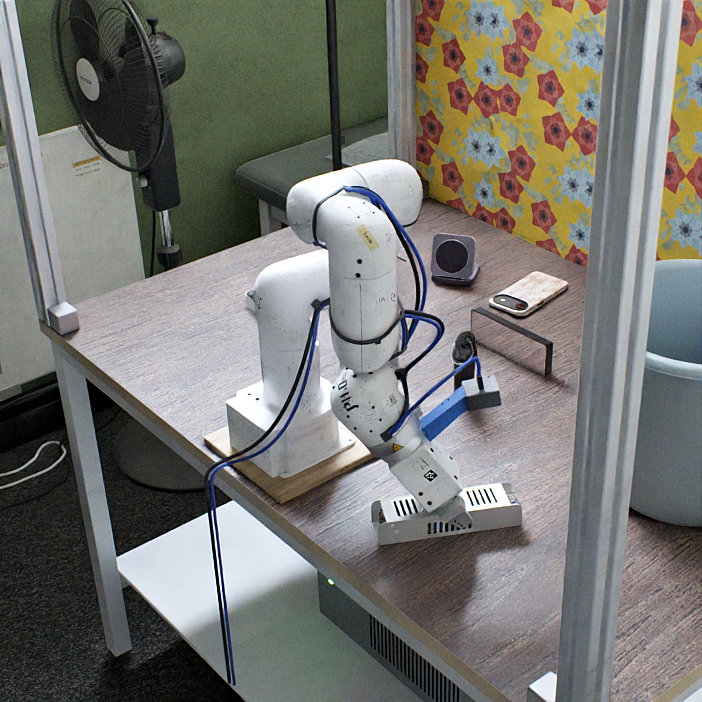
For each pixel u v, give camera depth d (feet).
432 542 5.249
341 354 4.817
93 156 9.709
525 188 7.479
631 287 3.344
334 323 4.788
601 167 3.226
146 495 9.817
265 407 5.644
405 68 7.822
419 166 8.204
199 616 7.555
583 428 3.649
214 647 7.328
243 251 7.628
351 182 4.808
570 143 7.055
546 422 5.976
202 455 5.879
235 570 7.902
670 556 5.129
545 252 7.497
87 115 8.896
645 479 5.200
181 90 10.179
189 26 9.990
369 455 5.744
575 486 3.774
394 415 4.976
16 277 9.692
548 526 5.316
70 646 8.423
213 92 10.388
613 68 3.078
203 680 8.123
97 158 9.737
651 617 4.831
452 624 4.830
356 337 4.745
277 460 5.575
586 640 4.008
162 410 6.162
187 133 10.382
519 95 7.240
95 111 8.523
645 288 3.389
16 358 9.983
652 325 5.548
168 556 8.036
